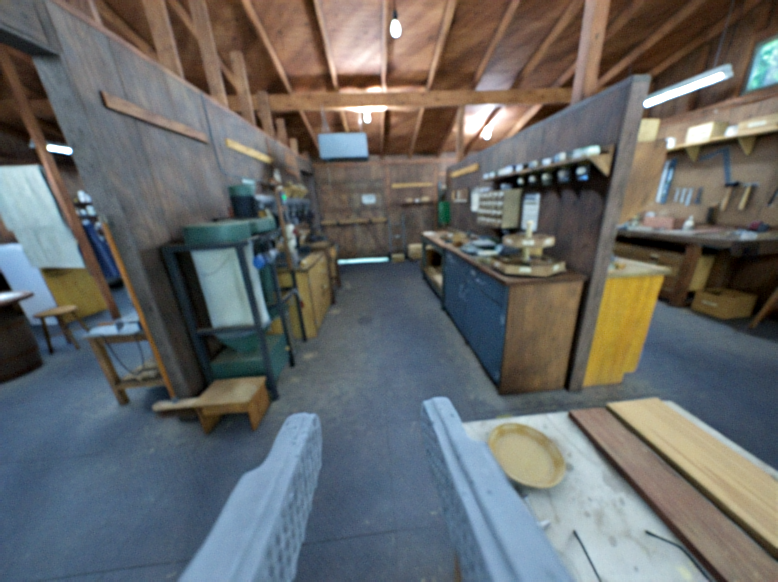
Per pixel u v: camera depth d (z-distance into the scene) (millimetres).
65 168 4774
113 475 1457
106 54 1356
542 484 492
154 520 1233
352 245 6581
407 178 6118
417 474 1378
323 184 6077
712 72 2591
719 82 3138
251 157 2907
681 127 3472
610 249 1560
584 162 1481
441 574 1006
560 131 1790
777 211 2684
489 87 3892
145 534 1180
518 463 535
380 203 6318
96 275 3302
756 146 2797
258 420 1744
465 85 3813
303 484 74
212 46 2320
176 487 1376
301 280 2675
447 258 2973
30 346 2480
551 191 1923
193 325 1732
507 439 589
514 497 57
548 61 3459
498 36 2913
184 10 2491
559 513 451
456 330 2880
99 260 3360
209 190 2121
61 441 1699
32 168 2898
